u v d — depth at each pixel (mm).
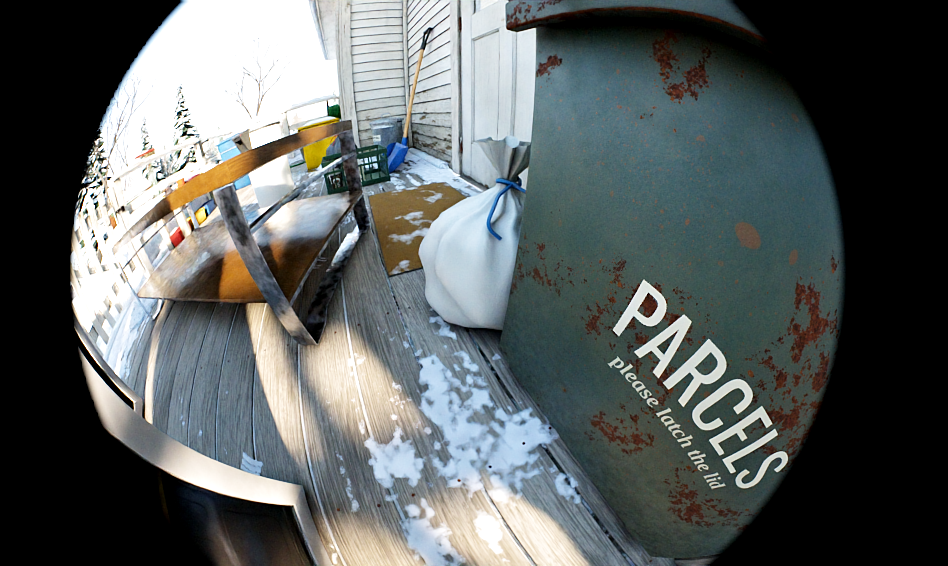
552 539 179
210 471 79
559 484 260
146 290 362
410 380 434
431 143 1805
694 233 93
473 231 395
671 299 118
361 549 162
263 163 290
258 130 903
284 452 277
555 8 84
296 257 489
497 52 758
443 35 1035
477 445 333
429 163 1775
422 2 1026
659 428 127
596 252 176
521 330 329
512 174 378
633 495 142
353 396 397
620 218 145
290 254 501
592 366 207
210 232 690
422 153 1974
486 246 383
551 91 154
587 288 196
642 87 86
